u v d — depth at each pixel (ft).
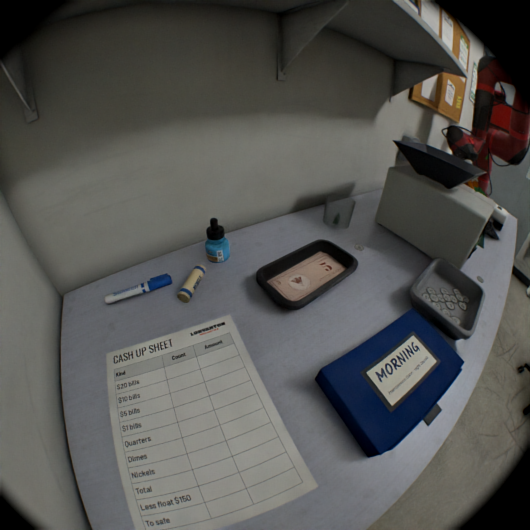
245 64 1.101
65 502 0.433
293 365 1.010
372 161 2.263
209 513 0.549
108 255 1.432
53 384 0.852
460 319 1.096
